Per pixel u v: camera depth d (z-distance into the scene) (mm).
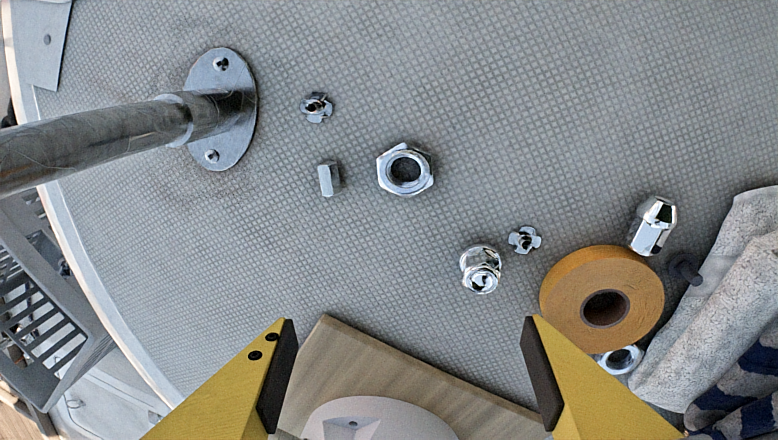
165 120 178
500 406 285
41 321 745
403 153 226
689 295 230
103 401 953
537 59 205
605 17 190
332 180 237
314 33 217
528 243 243
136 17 225
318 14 212
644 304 229
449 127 227
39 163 113
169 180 267
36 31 235
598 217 233
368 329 288
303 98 228
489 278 222
